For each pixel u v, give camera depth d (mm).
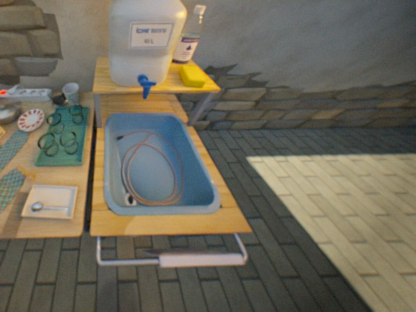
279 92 916
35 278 643
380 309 577
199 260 343
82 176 453
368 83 887
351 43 696
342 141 1158
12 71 772
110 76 486
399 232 749
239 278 641
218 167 1007
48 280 637
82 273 651
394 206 833
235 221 369
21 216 378
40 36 647
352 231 753
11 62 751
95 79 494
